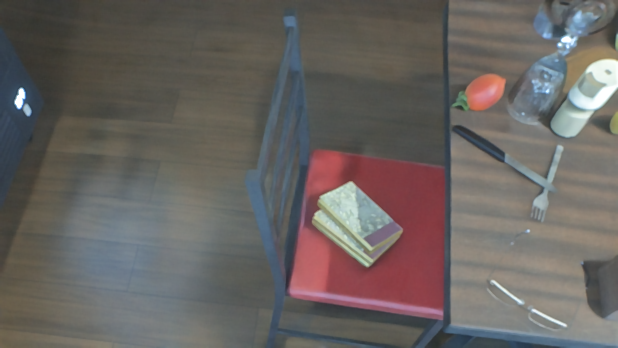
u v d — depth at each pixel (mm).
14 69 1504
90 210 1689
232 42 1967
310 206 1138
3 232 1660
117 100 1859
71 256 1628
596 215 812
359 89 1881
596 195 826
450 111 885
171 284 1595
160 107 1846
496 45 946
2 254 1631
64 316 1555
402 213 1132
